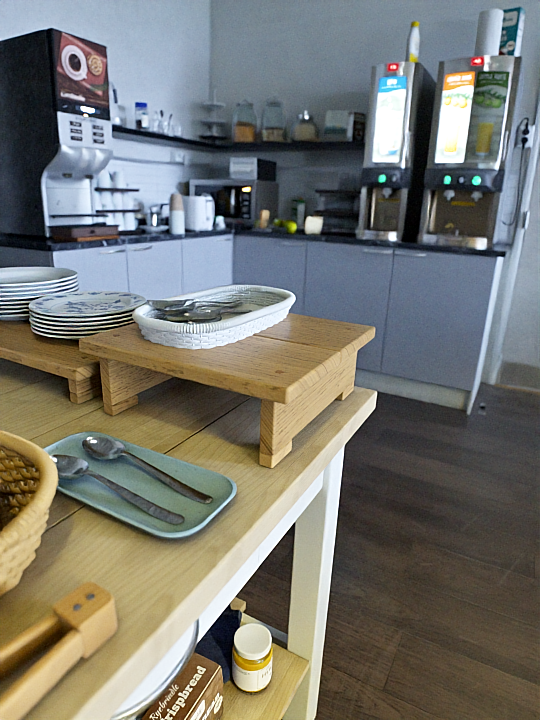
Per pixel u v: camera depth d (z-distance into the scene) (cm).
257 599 130.7
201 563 38.7
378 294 257.0
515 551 151.6
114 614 31.5
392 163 241.4
